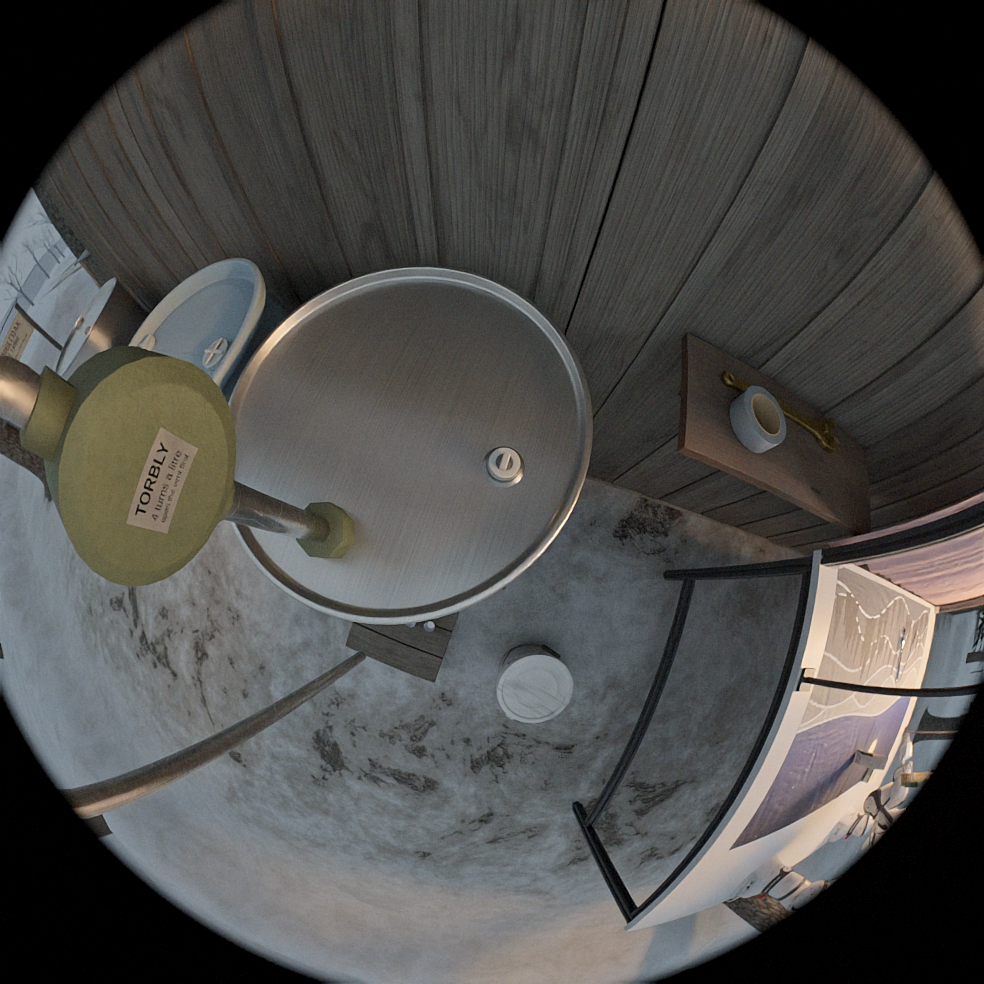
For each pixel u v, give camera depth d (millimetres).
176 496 120
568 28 117
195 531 138
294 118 269
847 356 354
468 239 526
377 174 409
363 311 507
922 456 335
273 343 480
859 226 151
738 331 479
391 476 423
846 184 115
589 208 394
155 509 106
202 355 505
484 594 362
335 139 332
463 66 202
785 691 437
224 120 225
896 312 195
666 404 786
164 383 97
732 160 213
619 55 139
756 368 532
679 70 126
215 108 184
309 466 423
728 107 142
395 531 402
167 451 109
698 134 205
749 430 440
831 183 135
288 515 268
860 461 480
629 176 316
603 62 155
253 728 238
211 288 573
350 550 392
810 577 530
